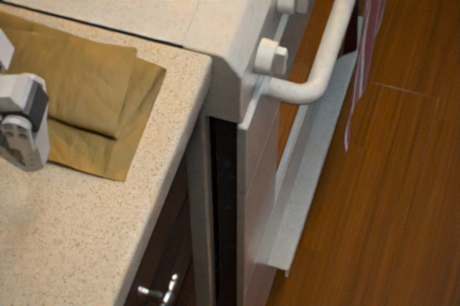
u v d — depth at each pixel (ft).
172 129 3.323
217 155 4.051
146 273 3.550
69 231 3.146
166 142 3.299
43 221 3.163
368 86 7.076
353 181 6.713
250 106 3.841
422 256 6.449
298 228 5.642
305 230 6.542
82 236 3.138
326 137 5.925
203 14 3.554
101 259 3.100
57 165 3.260
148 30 3.518
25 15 3.552
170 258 3.934
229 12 3.558
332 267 6.415
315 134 5.936
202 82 3.427
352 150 6.829
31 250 3.116
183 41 3.498
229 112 3.719
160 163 3.261
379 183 6.705
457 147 6.835
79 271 3.081
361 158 6.797
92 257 3.103
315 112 5.830
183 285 4.388
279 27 4.020
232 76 3.543
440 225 6.554
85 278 3.070
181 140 3.342
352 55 6.206
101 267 3.087
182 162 3.649
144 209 3.182
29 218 3.169
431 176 6.728
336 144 6.851
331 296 6.321
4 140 2.756
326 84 4.045
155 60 3.456
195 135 3.906
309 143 5.906
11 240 3.132
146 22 3.534
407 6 7.413
